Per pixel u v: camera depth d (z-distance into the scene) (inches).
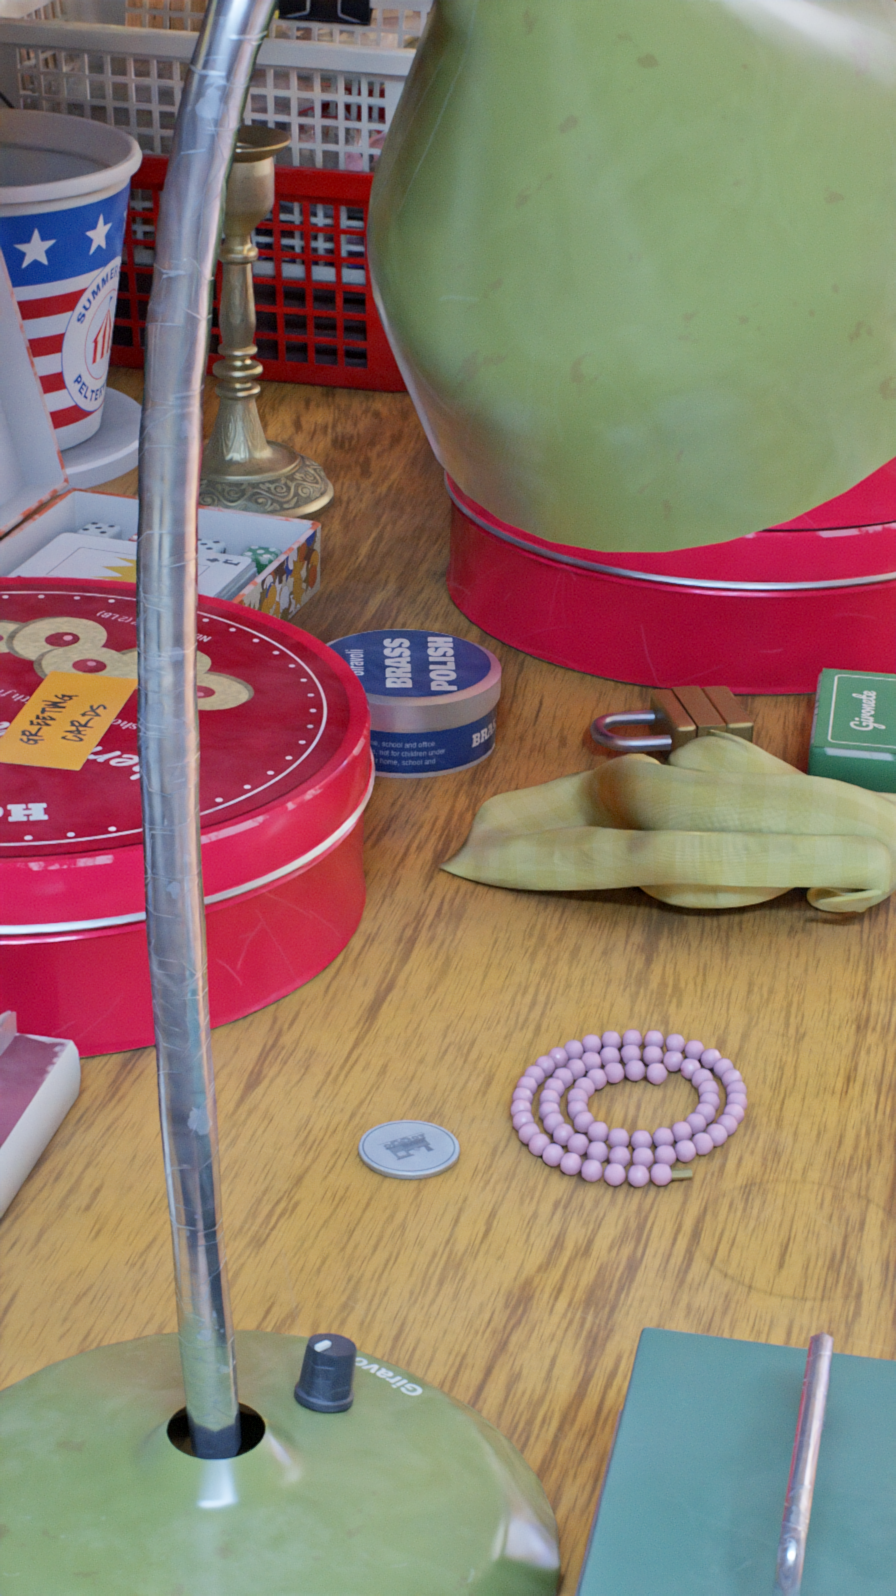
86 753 39.84
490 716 46.53
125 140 57.61
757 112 26.49
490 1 25.76
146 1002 38.30
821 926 42.07
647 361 26.99
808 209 26.71
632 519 28.43
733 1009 39.90
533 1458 31.35
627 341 26.95
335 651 47.03
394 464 58.69
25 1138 35.35
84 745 40.06
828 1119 37.50
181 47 59.41
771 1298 34.03
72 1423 30.03
